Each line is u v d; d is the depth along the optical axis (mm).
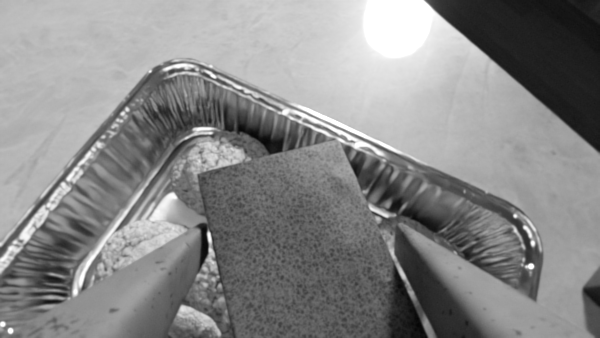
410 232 146
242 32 382
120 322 85
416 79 374
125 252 249
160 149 310
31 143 309
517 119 363
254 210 152
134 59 356
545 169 341
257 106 288
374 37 394
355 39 391
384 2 419
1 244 220
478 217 270
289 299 135
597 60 1524
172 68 292
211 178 157
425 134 346
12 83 333
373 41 392
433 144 342
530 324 81
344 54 380
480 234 278
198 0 396
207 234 158
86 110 327
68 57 350
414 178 270
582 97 1427
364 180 296
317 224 151
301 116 283
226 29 382
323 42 385
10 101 325
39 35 359
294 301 135
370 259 145
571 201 329
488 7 1606
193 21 383
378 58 382
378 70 375
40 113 322
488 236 274
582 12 1649
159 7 387
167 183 303
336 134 278
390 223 284
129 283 101
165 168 310
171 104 301
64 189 243
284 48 377
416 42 397
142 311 94
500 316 85
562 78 1461
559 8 1646
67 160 305
